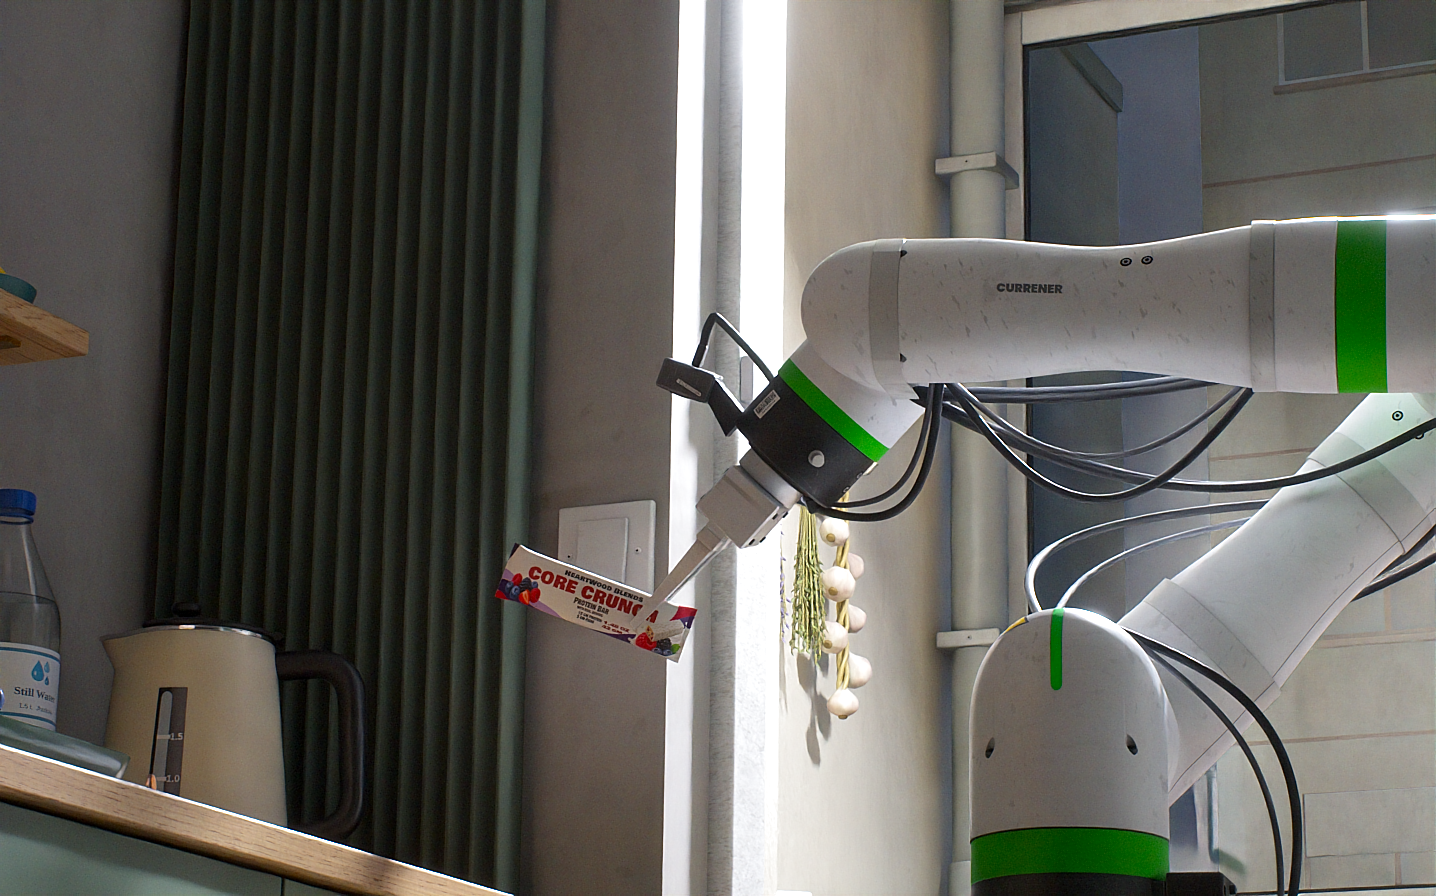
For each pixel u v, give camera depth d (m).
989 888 2.269
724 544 2.601
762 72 2.986
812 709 4.276
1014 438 2.513
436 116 2.921
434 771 2.751
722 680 2.800
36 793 2.006
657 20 2.892
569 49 2.920
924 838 4.600
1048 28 5.058
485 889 2.513
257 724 2.638
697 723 2.773
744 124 2.935
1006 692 2.291
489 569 2.780
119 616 2.869
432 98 2.922
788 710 4.203
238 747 2.618
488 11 2.930
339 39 2.996
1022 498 4.877
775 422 2.540
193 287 2.989
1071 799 2.253
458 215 2.889
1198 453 2.433
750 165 2.939
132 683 2.640
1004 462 4.754
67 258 2.851
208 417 2.925
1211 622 2.460
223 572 2.876
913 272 2.395
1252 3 4.935
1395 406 2.491
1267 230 2.358
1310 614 2.478
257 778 2.622
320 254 2.936
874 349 2.401
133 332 2.932
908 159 4.812
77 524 2.825
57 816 2.062
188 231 2.998
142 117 2.979
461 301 2.871
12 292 2.567
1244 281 2.338
